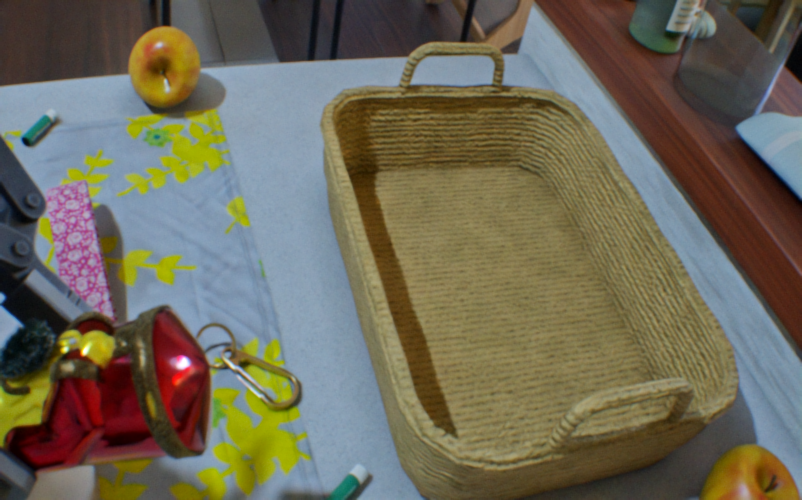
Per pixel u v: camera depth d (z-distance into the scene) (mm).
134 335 225
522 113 697
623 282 618
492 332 583
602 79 742
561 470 465
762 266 574
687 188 647
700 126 645
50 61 2184
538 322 599
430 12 2813
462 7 2698
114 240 576
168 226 598
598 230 651
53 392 218
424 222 650
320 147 702
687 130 638
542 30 866
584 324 608
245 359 520
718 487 476
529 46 897
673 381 426
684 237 686
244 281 576
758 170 618
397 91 641
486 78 840
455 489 448
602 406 409
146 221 596
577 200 679
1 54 2164
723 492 470
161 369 222
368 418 519
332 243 623
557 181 708
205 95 722
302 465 484
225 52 2380
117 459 231
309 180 669
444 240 640
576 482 505
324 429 506
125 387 220
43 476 373
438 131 679
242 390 512
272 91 746
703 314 533
